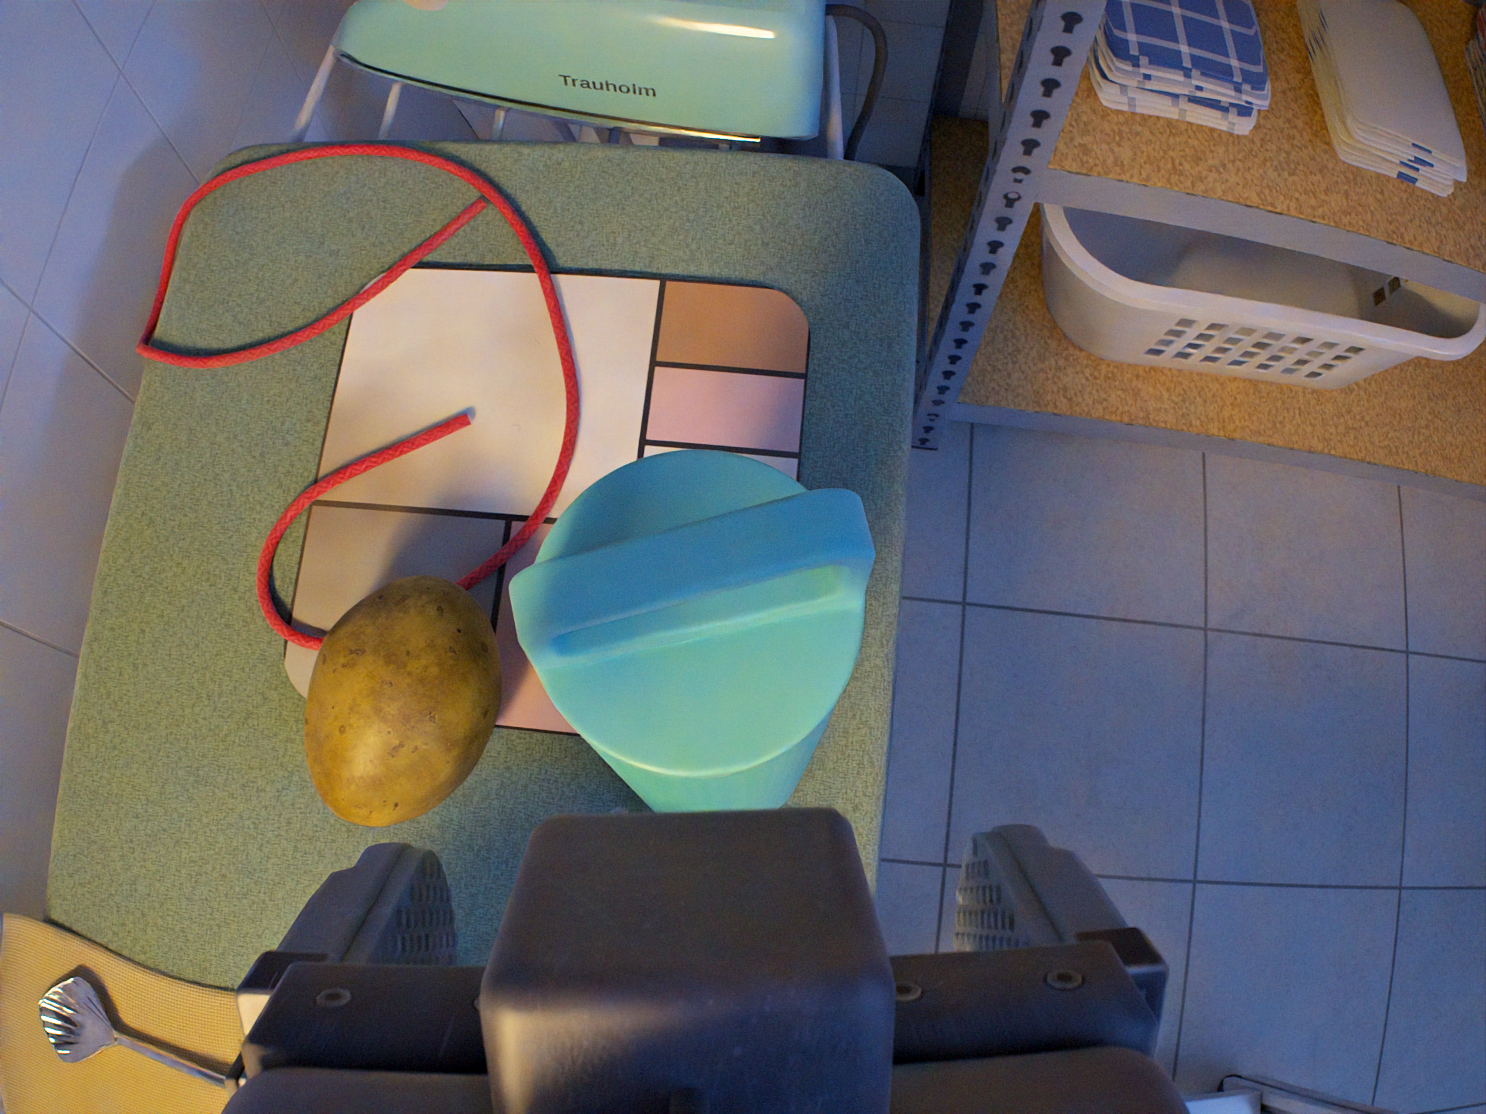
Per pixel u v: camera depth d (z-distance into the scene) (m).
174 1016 0.470
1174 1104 0.100
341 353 0.527
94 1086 0.464
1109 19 0.797
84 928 0.480
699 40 0.505
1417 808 1.301
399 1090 0.108
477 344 0.524
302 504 0.507
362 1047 0.117
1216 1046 1.260
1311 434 1.266
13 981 0.479
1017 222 0.922
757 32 0.499
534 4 0.510
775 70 0.512
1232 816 1.317
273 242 0.546
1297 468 1.402
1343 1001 1.258
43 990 0.471
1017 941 0.156
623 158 0.545
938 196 1.349
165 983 0.473
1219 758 1.332
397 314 0.529
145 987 0.473
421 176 0.549
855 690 0.486
